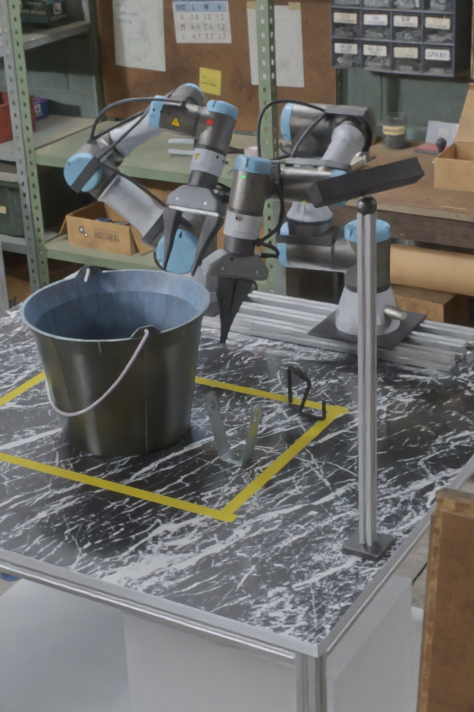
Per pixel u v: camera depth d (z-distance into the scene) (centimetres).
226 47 422.0
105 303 237.4
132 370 212.9
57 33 427.1
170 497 209.4
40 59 463.4
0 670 274.2
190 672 239.6
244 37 417.4
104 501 209.1
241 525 200.8
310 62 409.2
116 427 218.8
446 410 233.2
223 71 426.0
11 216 441.0
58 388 219.5
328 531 198.3
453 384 242.7
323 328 259.8
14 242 440.5
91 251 429.1
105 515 205.2
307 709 180.7
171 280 234.4
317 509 204.2
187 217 264.5
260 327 265.4
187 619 185.8
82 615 290.8
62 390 218.8
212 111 247.6
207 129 247.4
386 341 252.8
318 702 178.8
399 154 388.8
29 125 416.6
